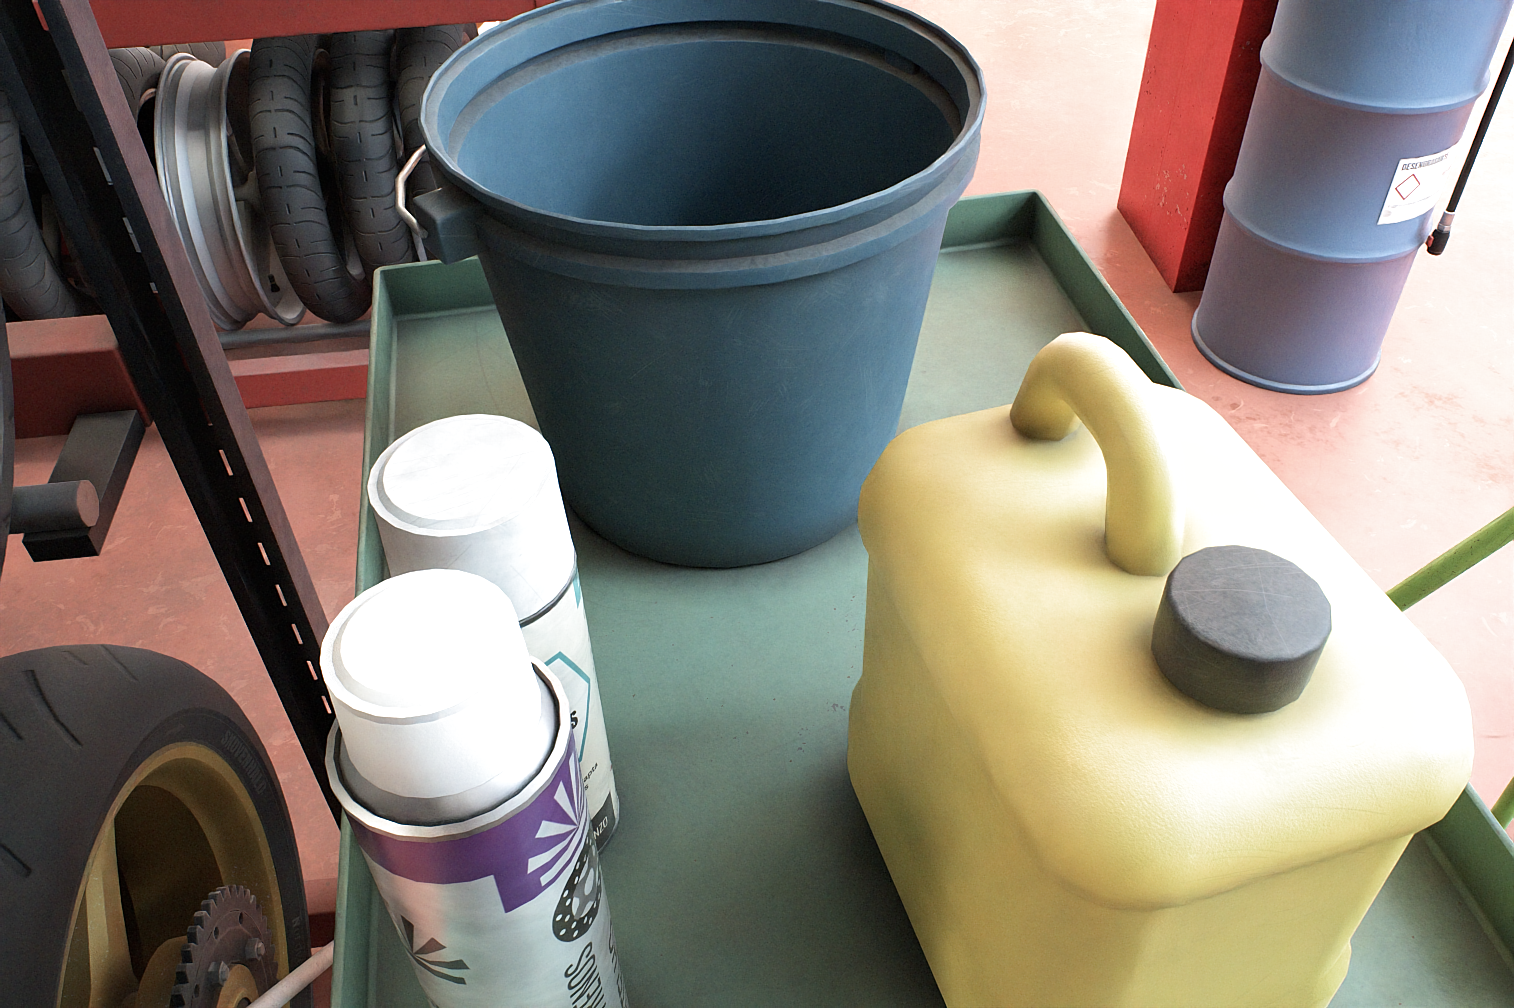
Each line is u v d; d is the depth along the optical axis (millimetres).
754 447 598
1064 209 2645
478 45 632
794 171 727
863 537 443
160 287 816
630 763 582
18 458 2132
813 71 689
